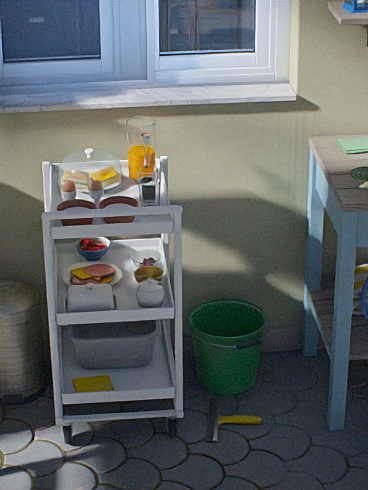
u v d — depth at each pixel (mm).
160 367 4208
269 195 4385
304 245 4490
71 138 4212
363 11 3964
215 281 4521
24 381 4332
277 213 4420
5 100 4176
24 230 4351
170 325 4586
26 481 3973
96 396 4028
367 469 4023
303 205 4416
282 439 4172
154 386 4105
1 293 4265
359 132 4309
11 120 4161
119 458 4083
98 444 4154
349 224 3857
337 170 4028
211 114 4224
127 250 4323
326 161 4100
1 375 4309
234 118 4239
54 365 3961
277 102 4228
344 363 4092
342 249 3895
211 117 4229
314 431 4211
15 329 4228
